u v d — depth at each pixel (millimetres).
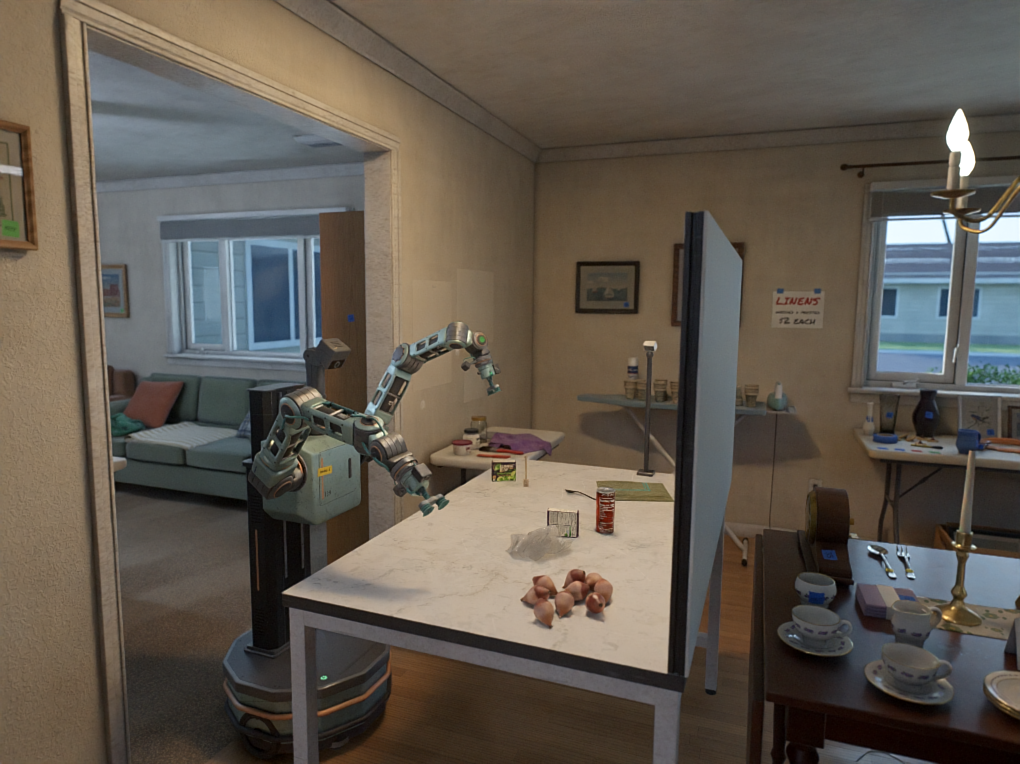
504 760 2130
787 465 4045
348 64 2409
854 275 3810
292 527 2305
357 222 2955
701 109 3407
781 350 3989
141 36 1605
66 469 1492
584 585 1443
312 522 2107
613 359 4356
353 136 2465
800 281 3913
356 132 2462
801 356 3954
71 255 1478
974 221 1360
